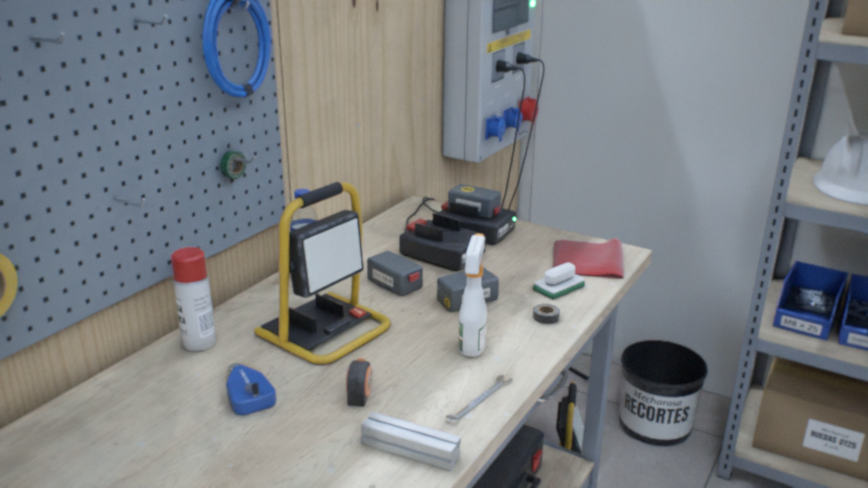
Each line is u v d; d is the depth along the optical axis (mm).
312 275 1529
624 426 2763
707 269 2826
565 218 3047
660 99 2700
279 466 1277
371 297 1792
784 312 2356
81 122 1360
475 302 1537
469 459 1297
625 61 2715
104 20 1355
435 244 1917
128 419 1384
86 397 1441
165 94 1500
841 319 2441
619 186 2887
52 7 1270
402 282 1779
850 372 2233
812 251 2619
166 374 1509
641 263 1968
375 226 2156
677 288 2911
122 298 1520
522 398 1450
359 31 2006
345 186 1571
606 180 2905
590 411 2201
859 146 2192
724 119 2615
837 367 2246
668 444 2695
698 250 2819
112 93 1400
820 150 2498
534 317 1704
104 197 1434
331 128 1996
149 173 1509
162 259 1584
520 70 2575
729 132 2621
